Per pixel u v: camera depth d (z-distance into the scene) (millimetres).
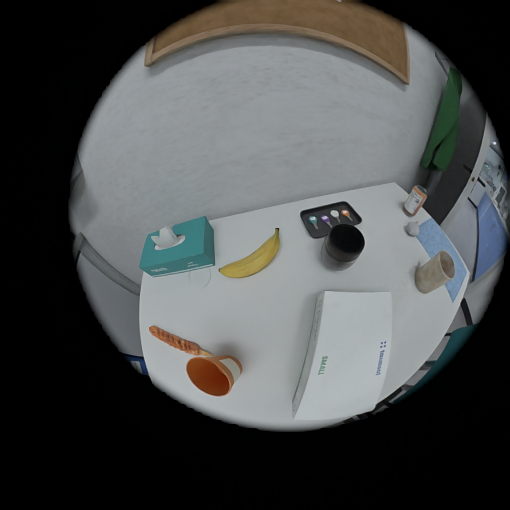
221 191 348
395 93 250
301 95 239
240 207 408
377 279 239
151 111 130
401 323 149
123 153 139
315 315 183
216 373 84
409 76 172
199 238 254
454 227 1134
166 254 214
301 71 194
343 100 264
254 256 258
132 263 370
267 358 135
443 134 303
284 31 97
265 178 369
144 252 204
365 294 164
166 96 129
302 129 303
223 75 157
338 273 262
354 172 457
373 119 320
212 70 139
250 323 186
